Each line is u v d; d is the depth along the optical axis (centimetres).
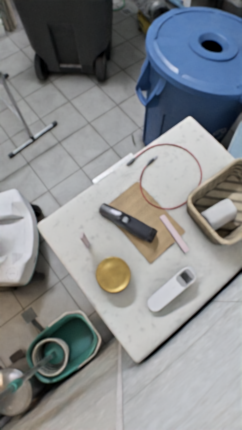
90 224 68.3
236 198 70.5
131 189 71.2
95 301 62.1
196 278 64.0
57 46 194.9
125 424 35.9
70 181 190.1
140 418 34.5
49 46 186.4
